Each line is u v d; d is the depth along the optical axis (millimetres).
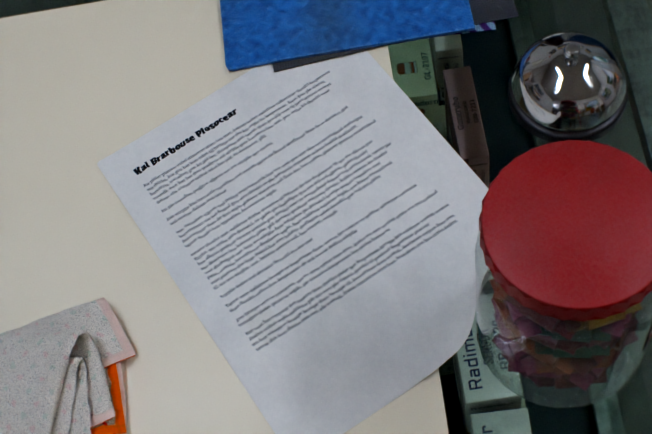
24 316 819
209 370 782
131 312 810
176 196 848
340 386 765
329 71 883
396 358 769
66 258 836
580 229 621
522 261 617
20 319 818
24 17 947
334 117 863
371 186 832
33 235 849
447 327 773
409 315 782
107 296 818
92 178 866
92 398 762
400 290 791
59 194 863
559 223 625
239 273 813
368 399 758
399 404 755
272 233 824
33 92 910
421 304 785
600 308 600
